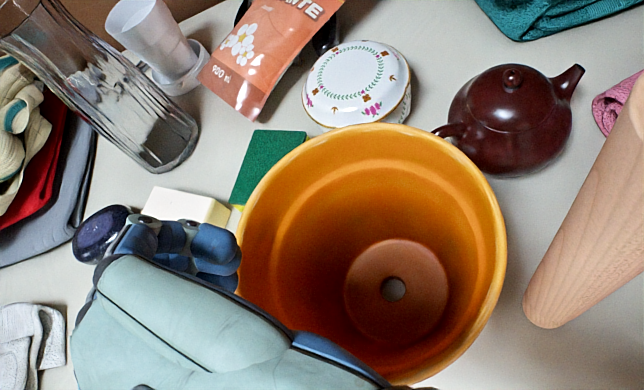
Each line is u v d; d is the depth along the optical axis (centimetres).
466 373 27.6
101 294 9.6
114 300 9.4
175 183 43.6
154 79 49.6
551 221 30.0
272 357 8.2
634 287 26.3
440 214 25.9
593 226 12.2
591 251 13.3
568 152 31.6
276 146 38.2
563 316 21.6
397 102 33.6
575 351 26.0
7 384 37.2
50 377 38.5
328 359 8.3
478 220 21.7
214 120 45.7
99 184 47.7
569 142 31.9
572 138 32.0
